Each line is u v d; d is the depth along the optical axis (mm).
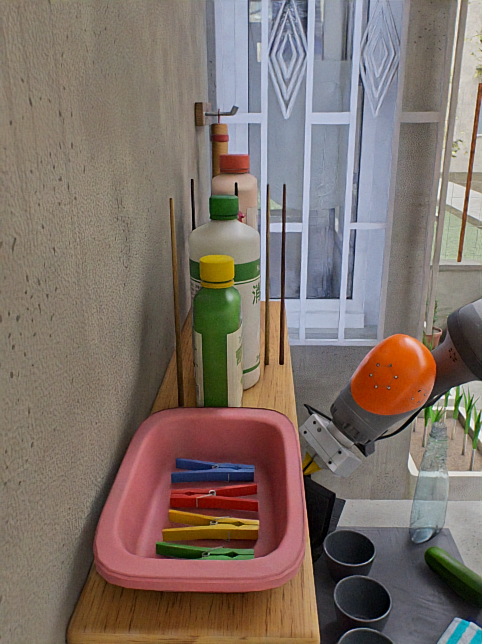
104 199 475
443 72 1267
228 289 568
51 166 357
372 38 1336
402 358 980
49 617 357
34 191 331
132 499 459
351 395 1019
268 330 764
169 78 794
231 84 1357
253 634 379
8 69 296
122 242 536
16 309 307
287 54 1903
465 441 1938
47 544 353
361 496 1688
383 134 1402
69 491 393
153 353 690
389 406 988
